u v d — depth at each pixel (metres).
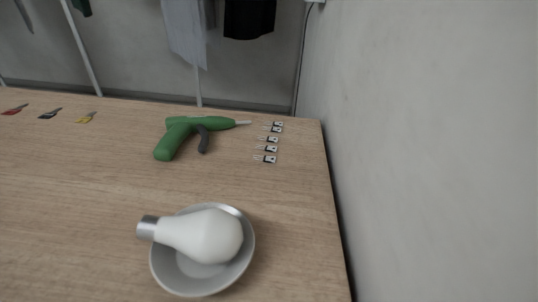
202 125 0.443
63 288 0.222
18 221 0.277
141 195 0.322
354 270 0.263
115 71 2.544
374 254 0.218
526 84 0.098
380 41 0.262
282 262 0.256
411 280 0.160
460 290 0.119
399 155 0.194
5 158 0.366
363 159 0.273
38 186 0.324
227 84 2.496
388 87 0.228
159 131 0.457
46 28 2.348
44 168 0.353
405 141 0.187
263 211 0.312
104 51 2.425
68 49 2.453
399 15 0.222
